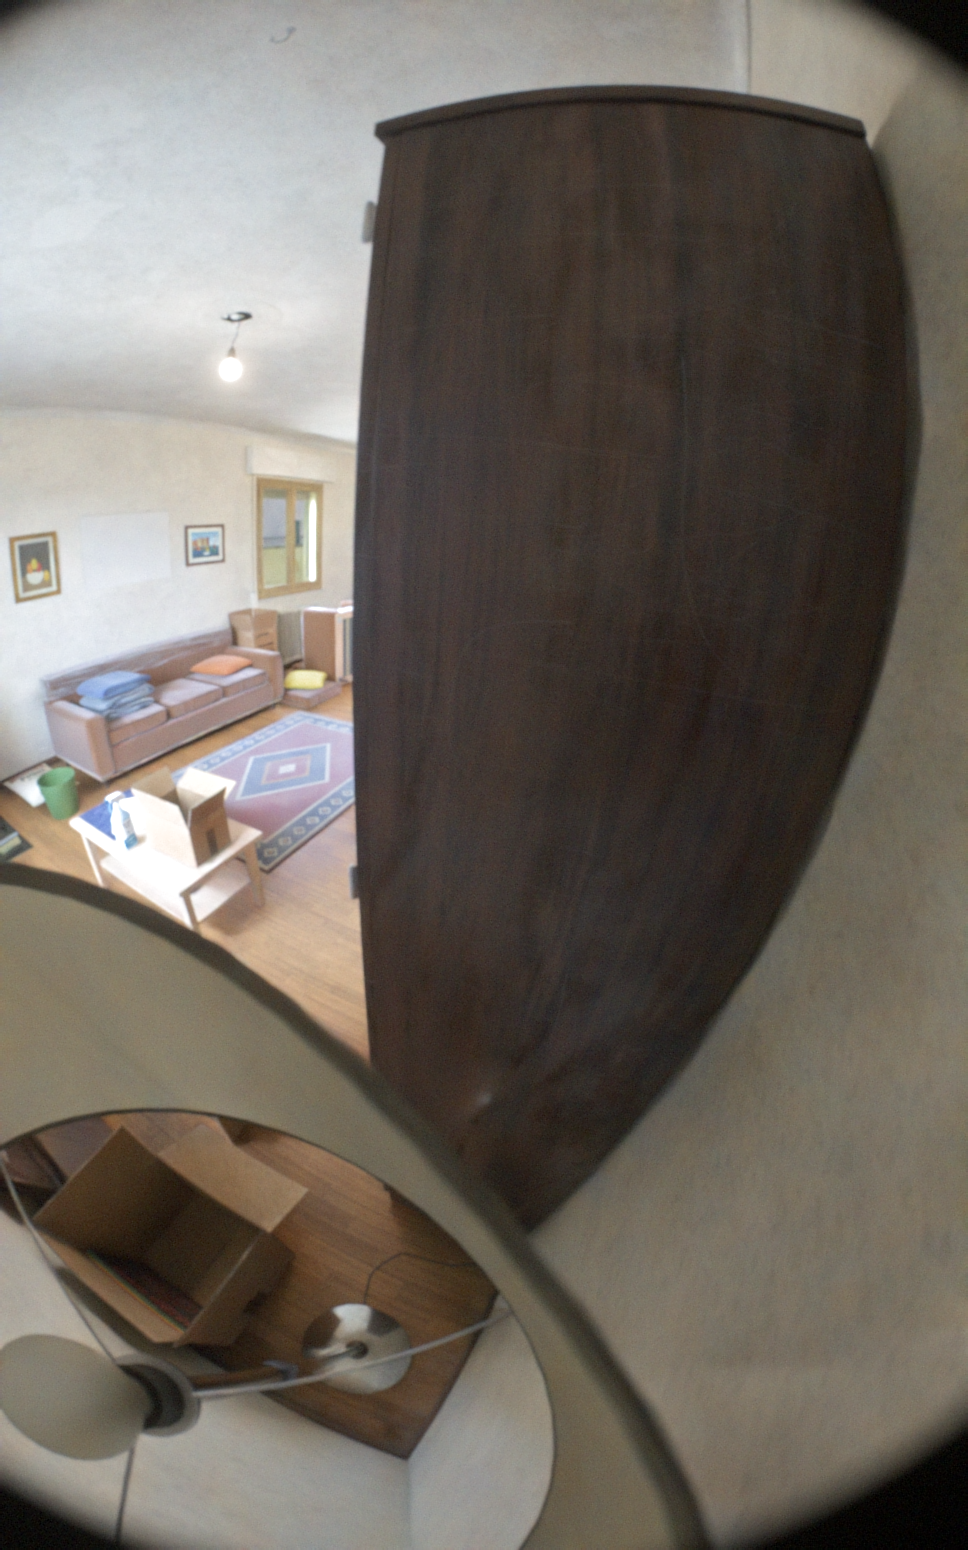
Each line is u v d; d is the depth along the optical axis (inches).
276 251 44.91
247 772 134.68
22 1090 7.23
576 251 8.92
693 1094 15.47
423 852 18.77
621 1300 10.05
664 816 14.25
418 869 19.22
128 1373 2.64
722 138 5.21
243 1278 24.85
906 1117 4.45
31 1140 29.79
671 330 9.08
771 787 12.49
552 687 14.31
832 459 8.71
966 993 4.42
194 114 15.35
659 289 8.65
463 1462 7.13
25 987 6.10
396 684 16.50
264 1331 25.17
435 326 11.34
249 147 22.30
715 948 15.04
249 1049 6.08
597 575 12.58
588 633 13.28
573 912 16.94
